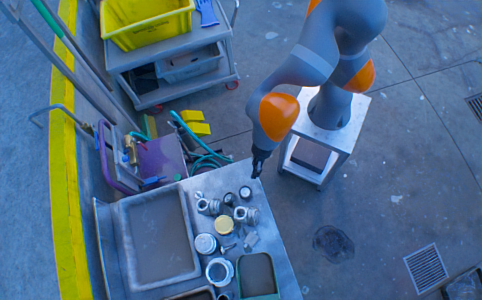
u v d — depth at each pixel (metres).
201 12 1.894
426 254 1.816
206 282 1.071
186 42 1.816
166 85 2.264
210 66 2.215
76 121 1.210
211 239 1.031
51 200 1.016
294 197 2.068
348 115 1.376
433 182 2.025
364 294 1.753
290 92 2.447
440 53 2.540
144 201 1.195
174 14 1.616
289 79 0.790
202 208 1.161
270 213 1.168
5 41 1.480
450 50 2.552
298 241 1.937
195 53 2.376
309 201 2.048
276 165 2.181
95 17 2.007
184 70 2.136
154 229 1.153
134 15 1.887
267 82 0.824
